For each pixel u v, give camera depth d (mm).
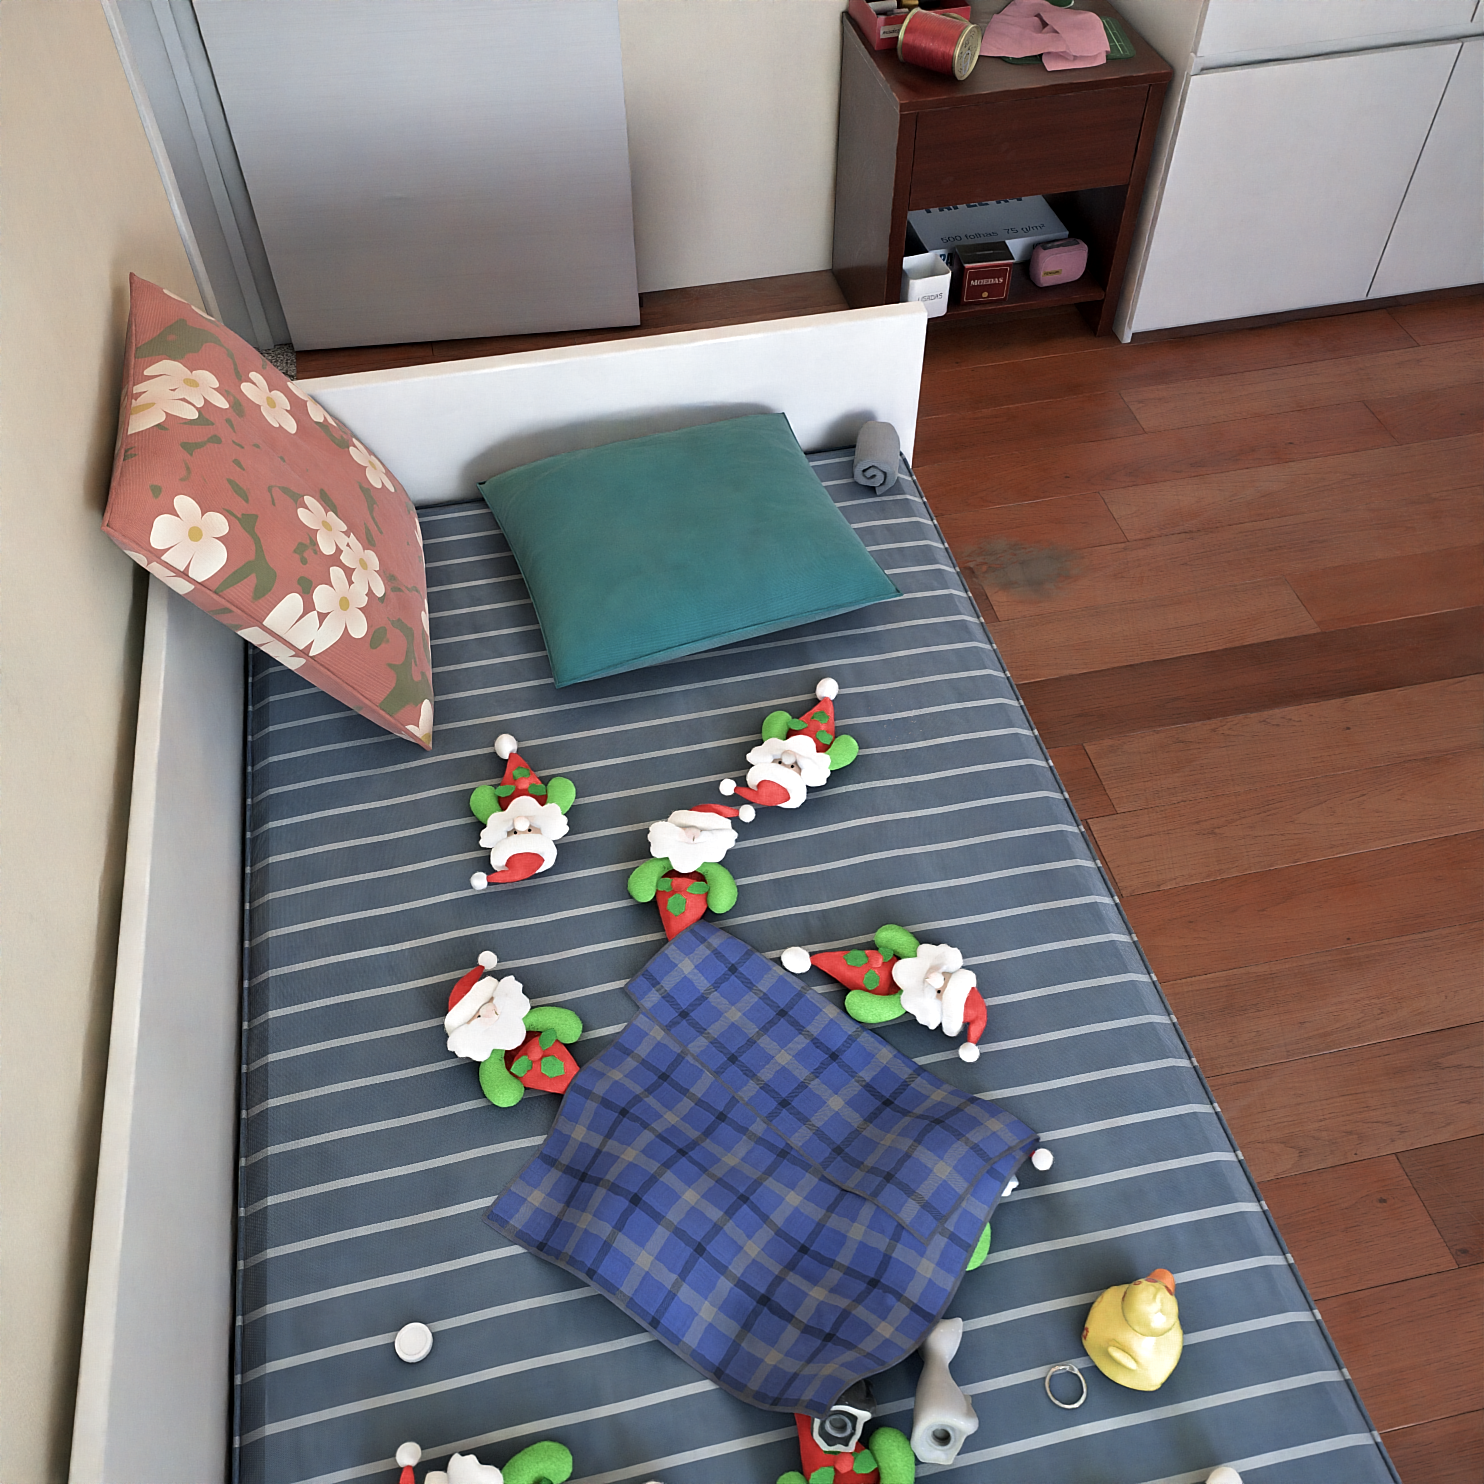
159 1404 942
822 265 3032
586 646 1482
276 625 1337
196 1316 1048
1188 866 1993
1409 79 2527
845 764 1445
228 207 2626
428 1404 1064
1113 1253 1135
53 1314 898
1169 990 1862
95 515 1279
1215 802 2069
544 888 1371
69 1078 988
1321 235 2734
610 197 2676
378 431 1696
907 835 1409
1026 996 1290
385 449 1717
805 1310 1083
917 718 1516
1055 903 1359
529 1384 1068
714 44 2638
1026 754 1487
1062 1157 1187
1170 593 2364
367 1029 1273
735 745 1487
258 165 2549
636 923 1341
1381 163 2643
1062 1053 1252
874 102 2542
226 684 1503
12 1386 826
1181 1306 1107
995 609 2342
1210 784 2091
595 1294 1114
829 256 3020
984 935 1333
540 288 2799
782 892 1363
